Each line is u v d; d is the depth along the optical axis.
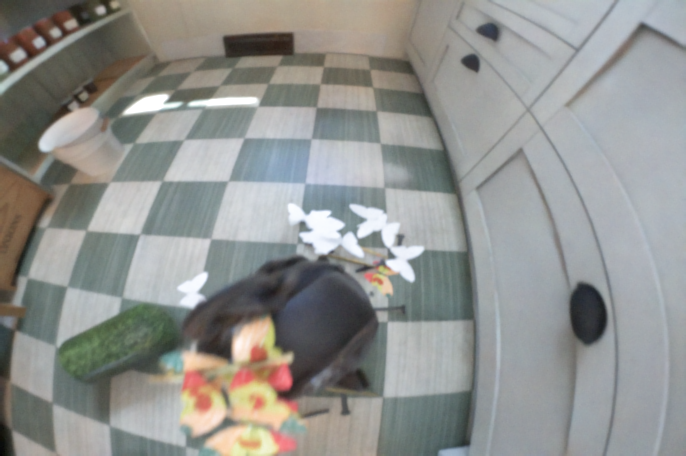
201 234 0.664
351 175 0.758
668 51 0.087
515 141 0.391
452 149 0.654
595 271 0.229
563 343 0.258
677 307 0.120
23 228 0.586
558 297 0.291
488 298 0.458
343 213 0.700
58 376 0.455
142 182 0.739
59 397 0.425
